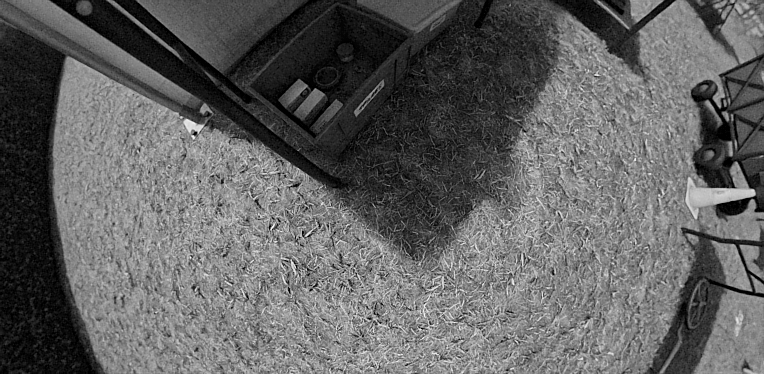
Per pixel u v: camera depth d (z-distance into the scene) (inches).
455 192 23.41
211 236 24.26
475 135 24.57
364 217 23.58
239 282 22.81
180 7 15.56
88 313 22.04
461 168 23.90
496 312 20.09
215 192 25.48
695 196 16.90
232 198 25.11
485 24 28.18
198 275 23.22
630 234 19.59
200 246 24.07
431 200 23.44
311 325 21.31
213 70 18.76
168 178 26.69
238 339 21.10
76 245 26.12
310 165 16.23
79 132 34.06
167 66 5.53
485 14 25.00
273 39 30.22
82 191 29.15
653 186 20.38
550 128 24.03
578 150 22.46
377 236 23.07
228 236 24.12
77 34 7.58
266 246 23.58
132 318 21.86
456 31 27.28
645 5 29.84
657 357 12.72
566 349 17.47
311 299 22.00
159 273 23.54
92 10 2.23
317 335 21.00
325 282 22.35
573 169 22.65
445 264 21.89
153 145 28.45
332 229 23.54
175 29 16.88
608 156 21.87
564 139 23.57
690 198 17.93
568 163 22.88
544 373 17.07
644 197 20.32
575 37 27.13
